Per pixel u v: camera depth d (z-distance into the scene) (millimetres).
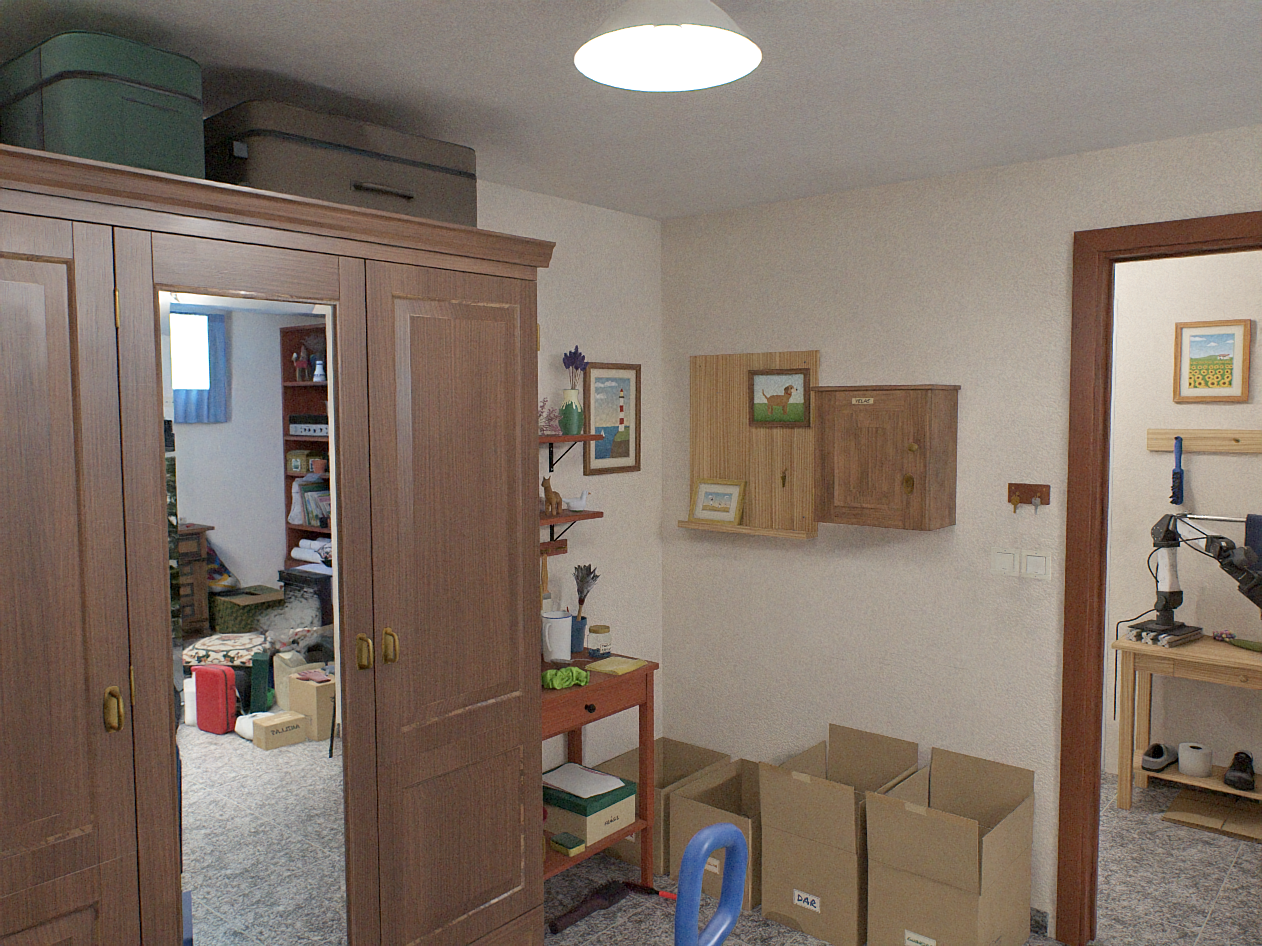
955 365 2989
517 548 2387
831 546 3301
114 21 1760
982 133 2519
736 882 1186
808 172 2934
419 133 2493
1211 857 3397
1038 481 2847
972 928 2580
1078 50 1929
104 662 1650
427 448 2156
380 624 2077
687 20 1411
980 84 2131
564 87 2138
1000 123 2430
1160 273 3949
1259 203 2458
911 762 3127
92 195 1596
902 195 3069
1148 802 3866
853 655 3269
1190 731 3969
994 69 2036
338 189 2063
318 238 1928
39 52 1686
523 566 2394
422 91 2160
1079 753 2801
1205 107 2306
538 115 2343
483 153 2694
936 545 3060
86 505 1618
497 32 1821
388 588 2089
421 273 2123
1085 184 2720
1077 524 2771
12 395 1529
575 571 3202
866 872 2853
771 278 3396
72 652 1616
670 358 3705
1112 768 4171
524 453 2382
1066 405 2785
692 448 3617
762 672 3511
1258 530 3694
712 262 3555
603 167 2859
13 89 1768
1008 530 2911
